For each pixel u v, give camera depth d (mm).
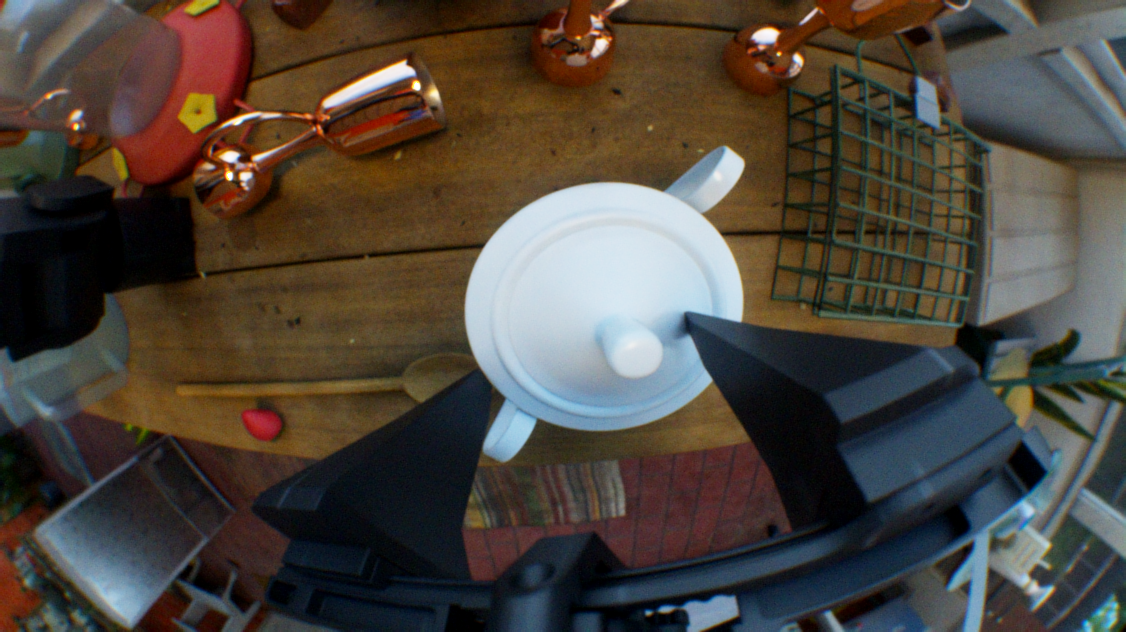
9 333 54
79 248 90
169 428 220
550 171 182
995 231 459
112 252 129
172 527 865
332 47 166
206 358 205
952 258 190
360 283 194
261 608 1434
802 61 140
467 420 115
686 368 129
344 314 198
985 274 482
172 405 215
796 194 183
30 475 1240
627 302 111
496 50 169
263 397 210
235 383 205
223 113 158
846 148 177
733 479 1152
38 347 71
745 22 162
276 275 193
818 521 51
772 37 136
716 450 1122
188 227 181
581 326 114
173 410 216
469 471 108
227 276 193
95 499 620
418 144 179
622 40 167
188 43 130
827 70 167
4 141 70
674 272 119
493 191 184
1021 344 581
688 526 1201
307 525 64
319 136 147
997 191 435
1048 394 608
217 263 191
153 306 197
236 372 206
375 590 62
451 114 176
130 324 200
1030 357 593
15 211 58
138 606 488
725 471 1142
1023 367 590
